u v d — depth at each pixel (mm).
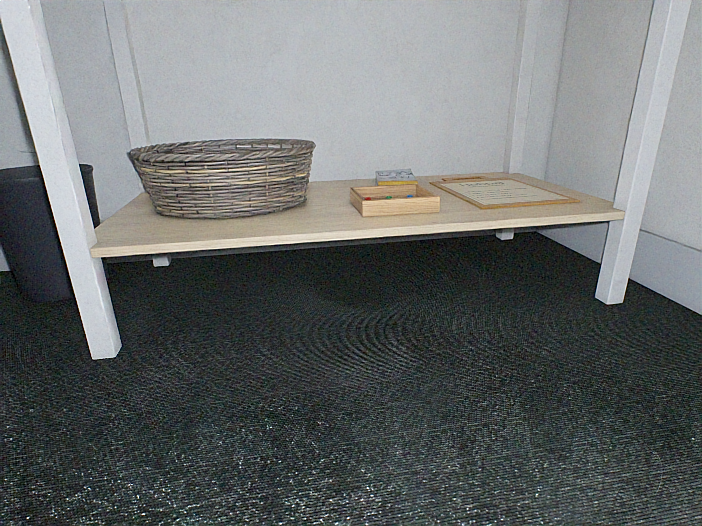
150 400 711
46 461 595
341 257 1318
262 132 1269
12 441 631
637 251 1100
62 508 526
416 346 848
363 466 578
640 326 905
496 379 747
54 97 674
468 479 555
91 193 1082
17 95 1131
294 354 830
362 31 1222
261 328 925
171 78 1179
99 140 1201
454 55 1288
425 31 1251
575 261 1253
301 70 1229
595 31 1200
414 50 1264
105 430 649
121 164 1232
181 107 1208
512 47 1310
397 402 696
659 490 535
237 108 1234
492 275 1169
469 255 1315
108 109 1179
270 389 732
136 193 1266
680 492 532
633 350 822
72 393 732
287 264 1272
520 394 709
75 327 943
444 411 674
